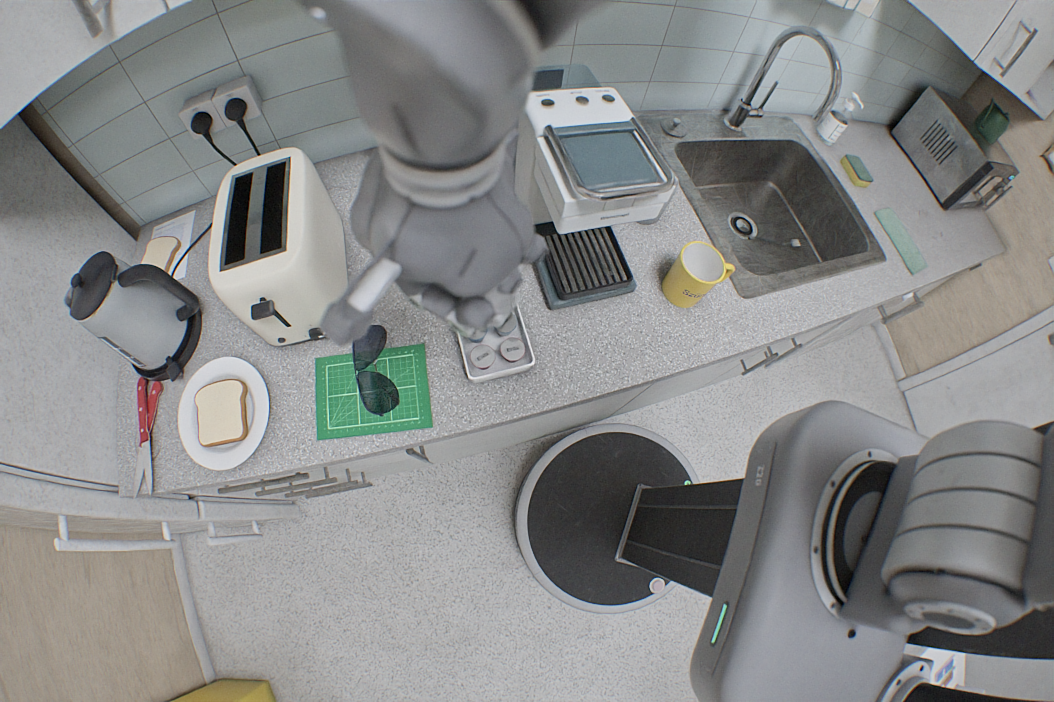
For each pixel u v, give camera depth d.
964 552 0.115
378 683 1.110
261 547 1.259
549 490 1.178
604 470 1.207
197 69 0.472
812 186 0.935
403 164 0.169
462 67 0.091
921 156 0.930
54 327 0.429
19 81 0.139
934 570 0.130
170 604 1.000
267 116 0.625
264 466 0.551
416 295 0.292
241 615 1.143
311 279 0.510
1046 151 0.592
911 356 1.559
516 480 1.432
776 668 0.203
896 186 0.914
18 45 0.111
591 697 1.135
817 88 0.875
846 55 0.752
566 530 1.136
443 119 0.127
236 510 0.907
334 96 0.645
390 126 0.132
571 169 0.456
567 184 0.476
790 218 1.022
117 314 0.440
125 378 0.576
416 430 0.592
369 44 0.097
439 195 0.183
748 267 0.943
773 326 0.692
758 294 0.712
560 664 1.185
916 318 1.495
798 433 0.277
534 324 0.665
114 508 0.485
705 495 0.770
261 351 0.619
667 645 1.217
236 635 1.107
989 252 0.889
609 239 0.672
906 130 0.951
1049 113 0.503
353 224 0.234
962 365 1.249
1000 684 0.610
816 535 0.240
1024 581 0.077
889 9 0.581
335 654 1.137
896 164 0.963
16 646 0.280
